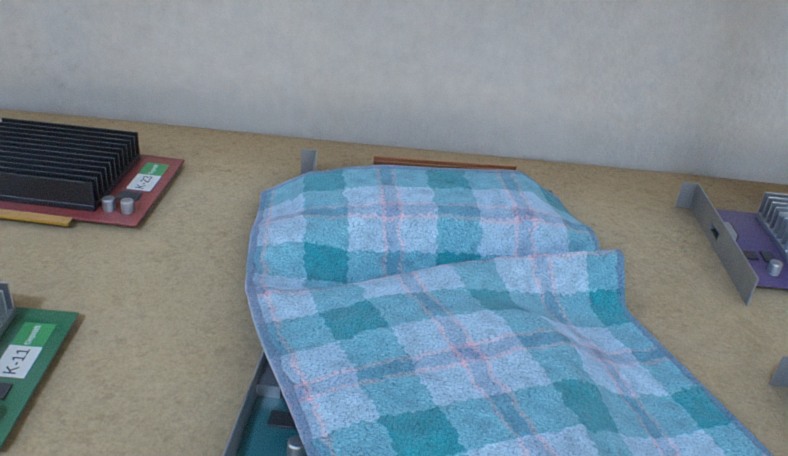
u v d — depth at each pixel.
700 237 0.514
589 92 0.593
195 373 0.367
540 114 0.606
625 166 0.624
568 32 0.570
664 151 0.614
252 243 0.436
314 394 0.320
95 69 0.615
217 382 0.363
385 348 0.344
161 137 0.588
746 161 0.613
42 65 0.616
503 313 0.373
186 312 0.407
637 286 0.458
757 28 0.556
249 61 0.601
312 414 0.311
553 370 0.340
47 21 0.596
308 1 0.572
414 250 0.451
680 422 0.355
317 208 0.459
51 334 0.376
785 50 0.563
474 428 0.305
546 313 0.405
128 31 0.596
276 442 0.326
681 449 0.340
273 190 0.503
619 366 0.381
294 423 0.334
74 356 0.372
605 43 0.572
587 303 0.425
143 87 0.620
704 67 0.575
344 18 0.577
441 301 0.380
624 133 0.609
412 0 0.566
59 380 0.357
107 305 0.407
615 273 0.429
